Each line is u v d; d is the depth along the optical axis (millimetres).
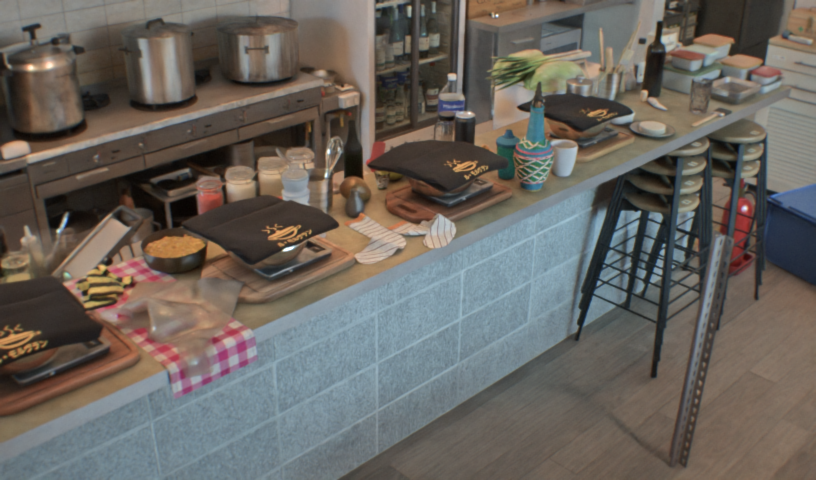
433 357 3131
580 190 2797
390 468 3039
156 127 3813
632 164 2976
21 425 1695
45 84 3485
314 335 2655
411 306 2939
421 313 2991
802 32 4797
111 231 2402
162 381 1873
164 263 2202
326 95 4497
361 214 2513
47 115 3540
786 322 3897
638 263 3834
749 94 3519
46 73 3470
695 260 4406
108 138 3672
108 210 4428
